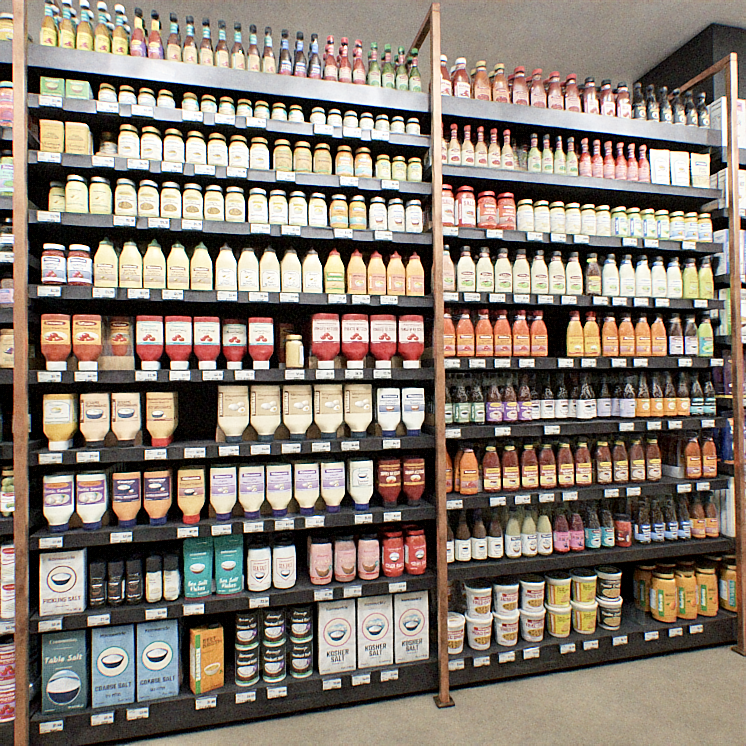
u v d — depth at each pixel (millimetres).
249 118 1726
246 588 1775
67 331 1622
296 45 1860
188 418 2071
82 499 1617
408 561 1880
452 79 1955
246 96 1808
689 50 2567
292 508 1825
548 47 2612
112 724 1608
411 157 1988
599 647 2017
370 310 1997
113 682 1627
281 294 1742
